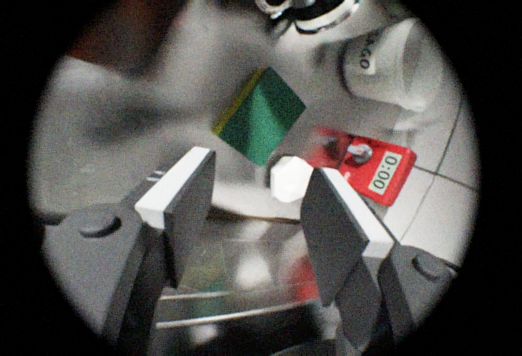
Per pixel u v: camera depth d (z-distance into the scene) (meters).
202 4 0.151
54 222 0.161
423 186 0.263
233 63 0.180
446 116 0.245
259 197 0.247
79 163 0.156
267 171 0.238
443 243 0.225
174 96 0.170
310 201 0.065
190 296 0.121
